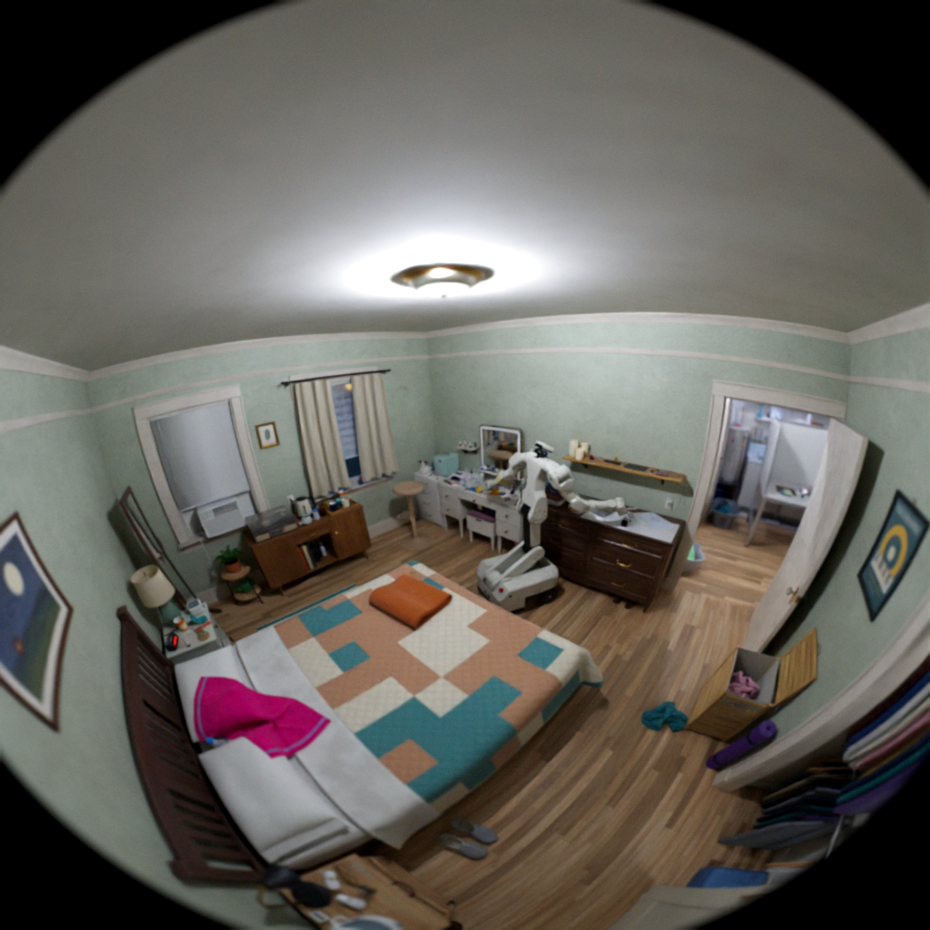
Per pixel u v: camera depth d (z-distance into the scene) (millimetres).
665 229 614
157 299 756
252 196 384
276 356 2632
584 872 449
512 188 507
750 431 4012
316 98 155
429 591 2068
